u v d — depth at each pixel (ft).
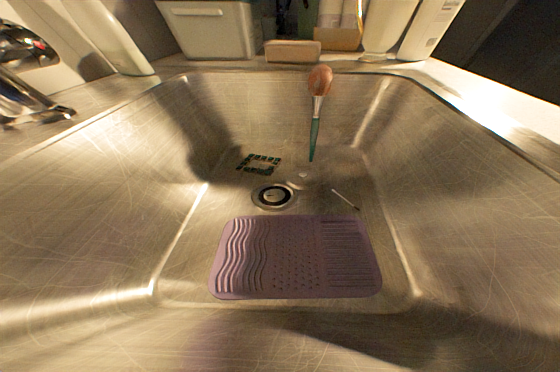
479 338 0.378
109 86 0.680
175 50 1.223
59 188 0.418
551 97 6.284
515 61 5.976
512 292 0.377
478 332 0.392
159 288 0.640
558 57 5.105
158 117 0.697
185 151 0.850
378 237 0.790
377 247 0.757
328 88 0.848
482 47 8.800
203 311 0.562
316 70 0.786
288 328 0.447
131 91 0.641
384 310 0.596
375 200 0.944
